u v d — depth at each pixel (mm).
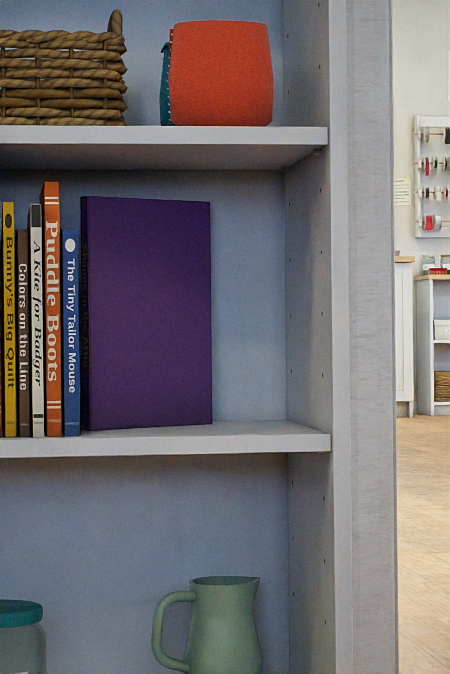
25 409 1729
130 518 1988
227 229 2002
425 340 9856
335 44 1731
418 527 4330
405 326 9557
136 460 1989
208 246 1932
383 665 2066
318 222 1797
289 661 2009
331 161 1731
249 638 1869
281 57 2009
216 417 2001
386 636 2067
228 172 2002
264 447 1729
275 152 1809
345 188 1733
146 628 1991
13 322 1732
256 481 2007
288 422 1953
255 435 1728
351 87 2051
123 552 1987
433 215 10010
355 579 2054
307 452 1877
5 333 1731
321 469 1796
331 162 1731
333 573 1738
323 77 1761
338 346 1733
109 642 1986
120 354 1855
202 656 1858
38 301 1724
